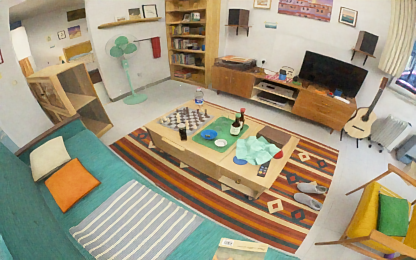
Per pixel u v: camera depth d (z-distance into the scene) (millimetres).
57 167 763
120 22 1483
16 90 968
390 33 706
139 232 576
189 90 2580
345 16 961
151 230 593
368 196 719
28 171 715
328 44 1357
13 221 219
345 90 1464
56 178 678
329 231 849
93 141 1057
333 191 1155
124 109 2128
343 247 691
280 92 1828
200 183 1269
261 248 528
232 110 2122
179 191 1200
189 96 2415
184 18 2047
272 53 1860
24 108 1157
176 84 2777
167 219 650
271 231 919
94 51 1611
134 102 2246
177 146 1071
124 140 1635
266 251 522
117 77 2108
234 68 1919
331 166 1383
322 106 1584
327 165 1396
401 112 1214
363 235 488
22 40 1227
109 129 1779
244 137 1142
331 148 1585
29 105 1205
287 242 829
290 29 1490
